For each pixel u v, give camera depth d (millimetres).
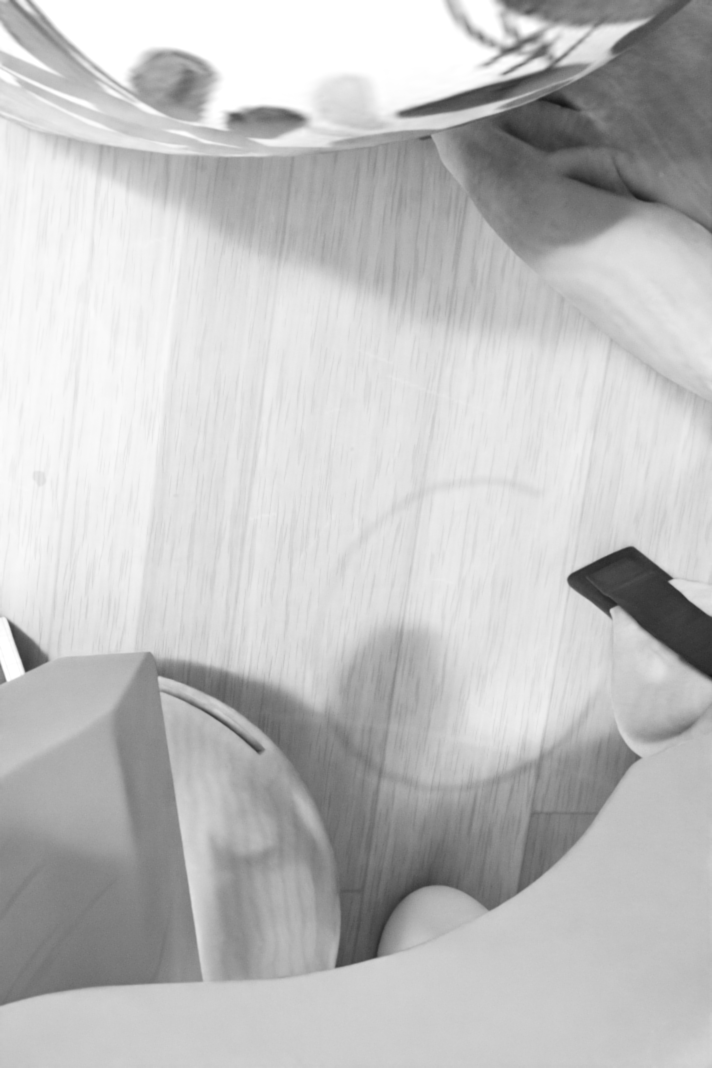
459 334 398
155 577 390
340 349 390
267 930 317
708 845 155
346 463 397
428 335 396
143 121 189
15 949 176
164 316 376
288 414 390
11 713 191
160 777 215
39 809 178
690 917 142
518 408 407
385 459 400
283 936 321
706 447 425
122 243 369
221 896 312
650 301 267
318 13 158
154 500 385
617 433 417
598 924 141
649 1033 128
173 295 375
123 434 380
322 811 417
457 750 424
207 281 377
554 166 279
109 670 205
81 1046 132
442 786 425
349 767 416
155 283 374
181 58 164
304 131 180
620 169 274
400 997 134
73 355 372
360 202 383
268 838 323
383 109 174
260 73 165
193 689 350
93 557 384
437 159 386
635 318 268
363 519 402
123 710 194
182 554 390
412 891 430
